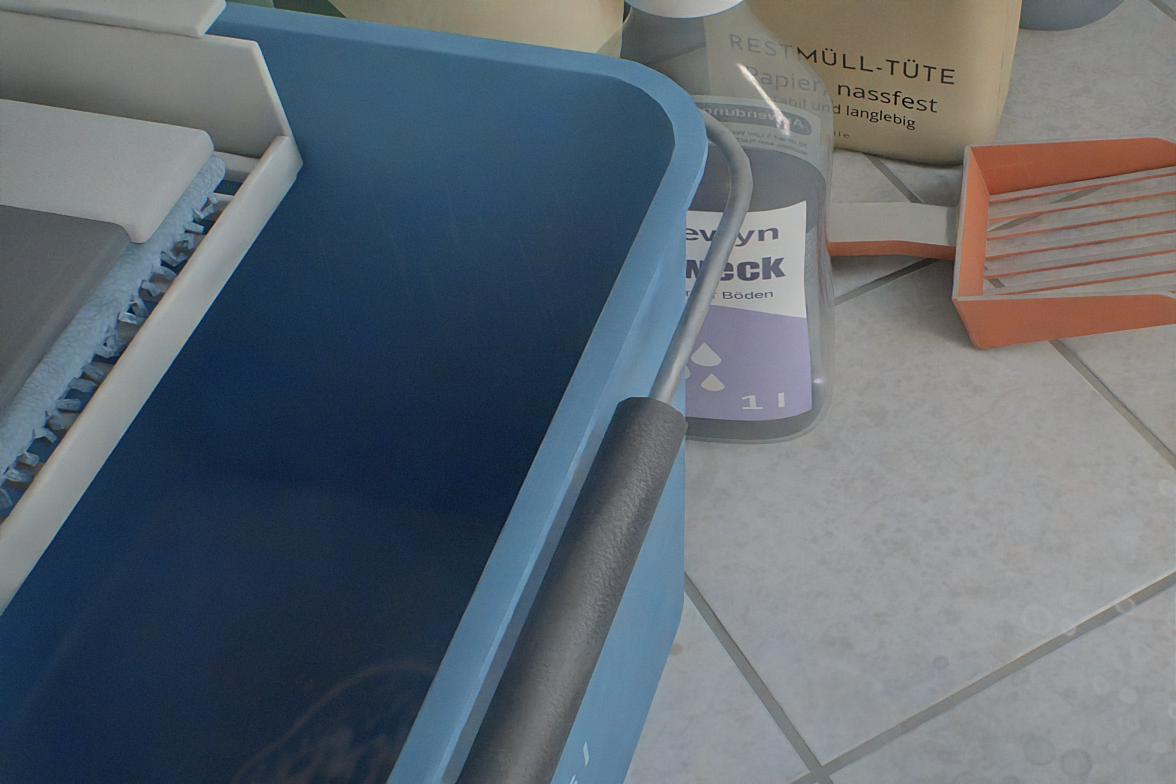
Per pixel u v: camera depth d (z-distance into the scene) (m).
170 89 0.487
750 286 0.593
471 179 0.501
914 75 0.748
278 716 0.594
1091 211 0.776
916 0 0.713
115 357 0.605
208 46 0.468
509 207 0.507
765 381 0.639
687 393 0.648
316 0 0.675
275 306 0.574
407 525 0.650
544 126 0.477
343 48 0.471
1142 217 0.737
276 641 0.615
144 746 0.586
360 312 0.566
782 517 0.658
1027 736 0.593
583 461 0.401
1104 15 0.866
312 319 0.575
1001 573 0.640
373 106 0.486
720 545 0.649
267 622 0.621
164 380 0.621
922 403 0.697
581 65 0.459
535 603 0.359
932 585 0.636
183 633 0.617
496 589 0.343
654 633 0.566
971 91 0.751
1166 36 0.865
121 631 0.618
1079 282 0.720
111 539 0.634
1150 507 0.661
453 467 0.628
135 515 0.647
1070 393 0.701
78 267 0.443
